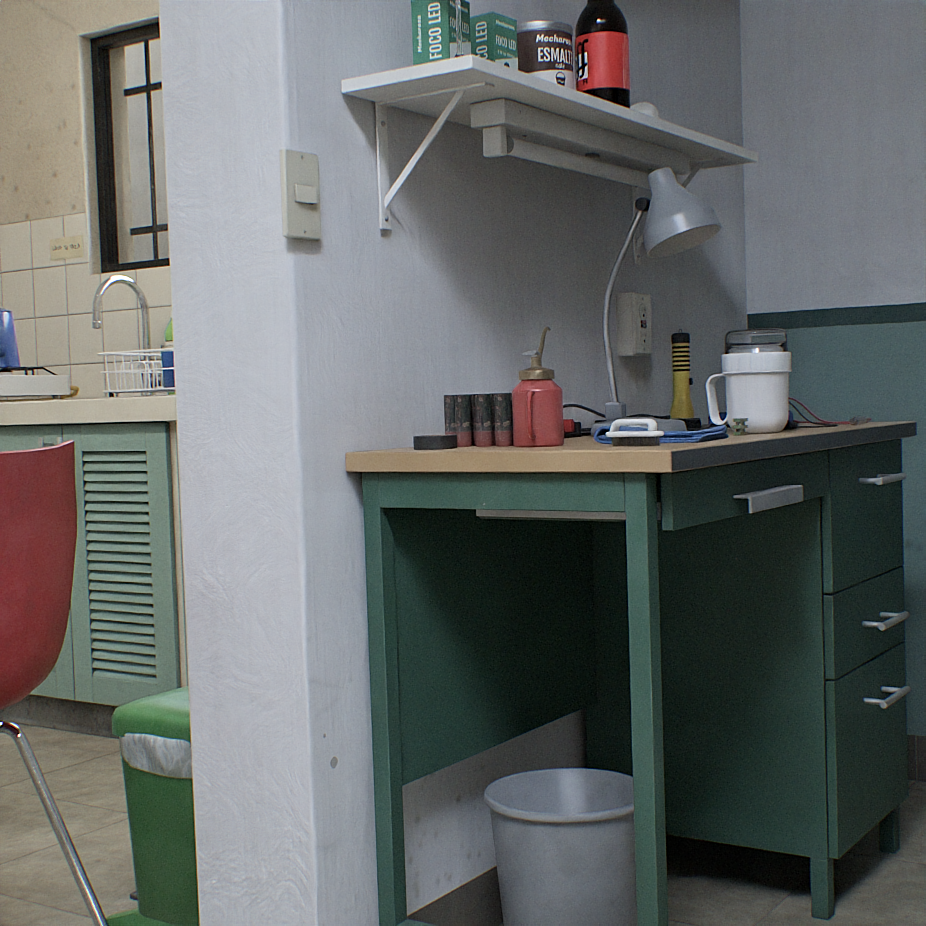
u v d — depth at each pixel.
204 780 1.995
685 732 2.373
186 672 3.448
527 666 2.264
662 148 2.434
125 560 3.549
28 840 2.818
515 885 2.001
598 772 2.166
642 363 2.727
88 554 3.631
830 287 3.069
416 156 1.976
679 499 1.732
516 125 2.025
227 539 1.940
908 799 2.893
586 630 2.432
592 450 1.721
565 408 2.470
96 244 4.409
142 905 2.236
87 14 4.317
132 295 4.280
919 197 2.951
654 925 1.724
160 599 3.483
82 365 4.424
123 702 3.581
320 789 1.899
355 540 1.964
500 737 2.194
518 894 1.999
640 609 1.708
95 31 4.310
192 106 1.929
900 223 2.976
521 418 1.890
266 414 1.887
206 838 2.000
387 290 2.029
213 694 1.974
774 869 2.500
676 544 2.362
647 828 1.721
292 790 1.902
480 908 2.234
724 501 1.851
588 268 2.541
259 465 1.899
